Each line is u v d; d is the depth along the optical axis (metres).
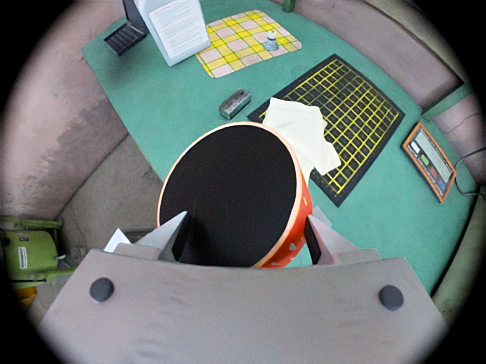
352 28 0.381
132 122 0.392
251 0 0.489
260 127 0.107
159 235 0.076
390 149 0.348
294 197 0.080
